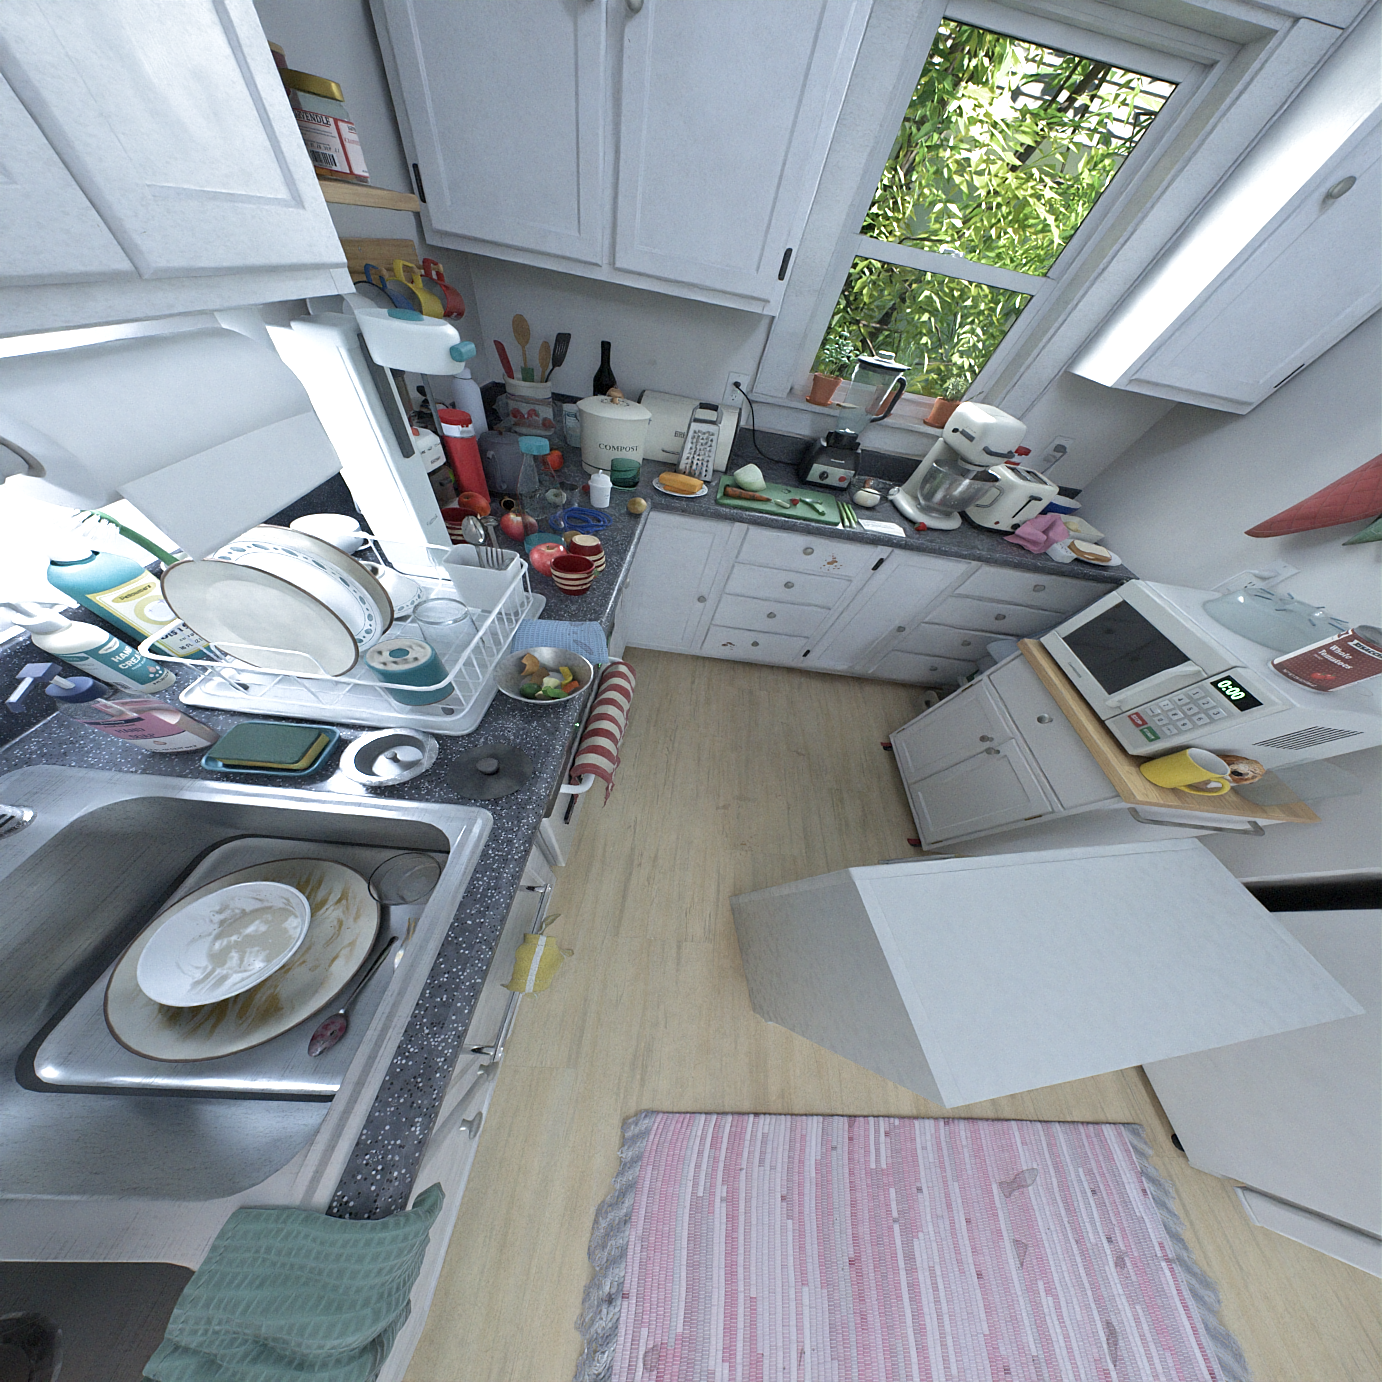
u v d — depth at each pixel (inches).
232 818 22.21
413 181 36.02
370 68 31.08
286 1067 19.15
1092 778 38.73
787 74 30.19
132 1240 11.66
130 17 10.97
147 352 14.14
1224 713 31.28
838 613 65.29
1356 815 34.70
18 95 9.65
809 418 58.59
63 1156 13.67
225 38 12.91
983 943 25.98
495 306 50.64
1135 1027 24.10
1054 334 49.21
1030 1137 41.21
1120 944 27.23
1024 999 24.22
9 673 19.53
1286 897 47.71
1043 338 49.94
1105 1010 24.47
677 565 58.35
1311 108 33.71
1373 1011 33.23
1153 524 54.39
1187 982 26.25
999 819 47.18
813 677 82.42
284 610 20.59
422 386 38.58
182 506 15.17
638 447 48.09
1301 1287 37.35
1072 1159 40.53
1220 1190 40.87
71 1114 16.03
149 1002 19.61
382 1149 13.46
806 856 57.43
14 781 18.89
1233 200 37.74
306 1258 11.62
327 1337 10.73
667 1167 36.30
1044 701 45.00
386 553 31.42
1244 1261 37.89
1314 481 41.19
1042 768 43.60
